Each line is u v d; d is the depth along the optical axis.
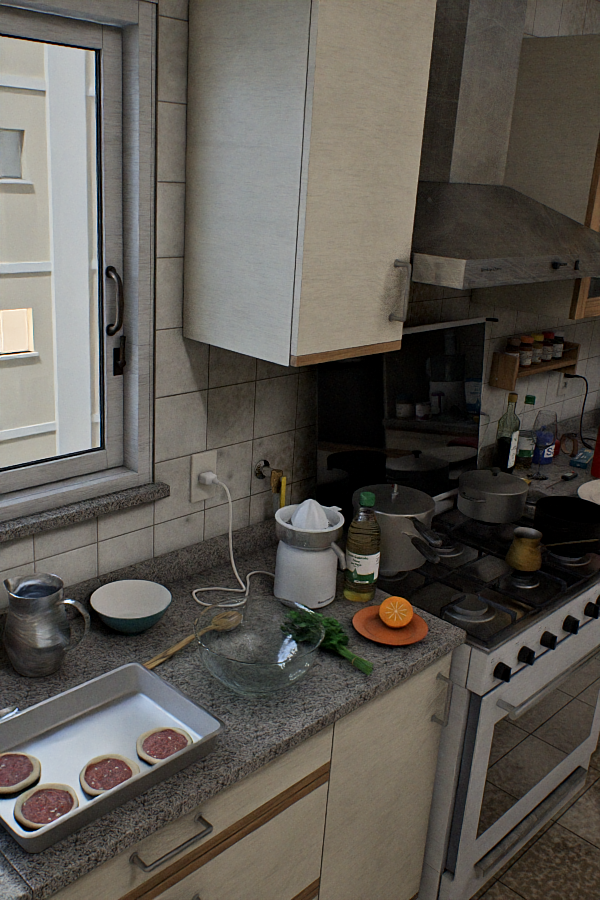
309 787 1.620
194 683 1.613
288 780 1.563
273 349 1.647
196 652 1.715
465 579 2.186
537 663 2.058
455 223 1.822
